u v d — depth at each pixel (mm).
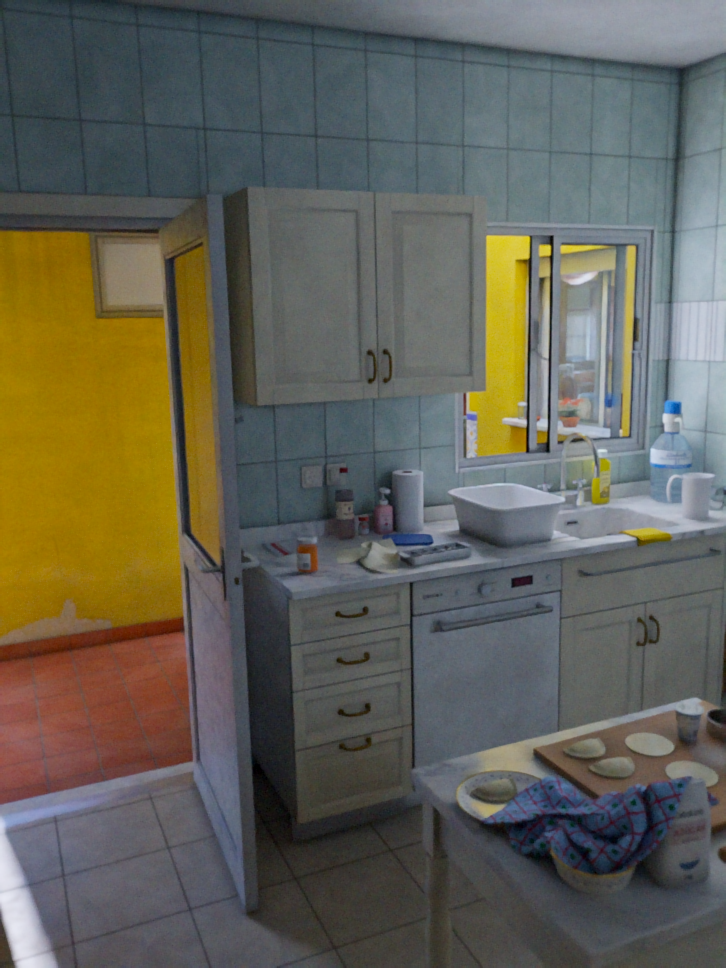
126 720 3739
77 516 4495
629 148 3543
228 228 2850
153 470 4616
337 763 2778
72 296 4313
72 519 4488
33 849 2831
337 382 2841
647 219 3637
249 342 2751
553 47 3247
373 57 3047
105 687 4092
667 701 3328
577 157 3450
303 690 2686
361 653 2747
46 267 4244
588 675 3146
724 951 1423
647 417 3808
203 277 2325
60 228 2776
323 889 2592
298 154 2995
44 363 4311
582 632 3110
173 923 2463
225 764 2643
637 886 1406
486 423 5277
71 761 3398
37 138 2661
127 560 4638
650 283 3709
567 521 3537
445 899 1797
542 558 2931
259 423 3095
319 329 2783
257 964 2298
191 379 2632
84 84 2690
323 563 2868
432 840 1768
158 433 4595
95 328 4381
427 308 2927
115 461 4528
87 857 2780
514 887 1438
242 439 3079
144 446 4576
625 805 1395
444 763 1808
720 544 3306
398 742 2867
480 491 3342
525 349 4956
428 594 2799
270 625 2826
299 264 2721
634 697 3254
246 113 2902
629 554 3130
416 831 2873
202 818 2981
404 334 2908
